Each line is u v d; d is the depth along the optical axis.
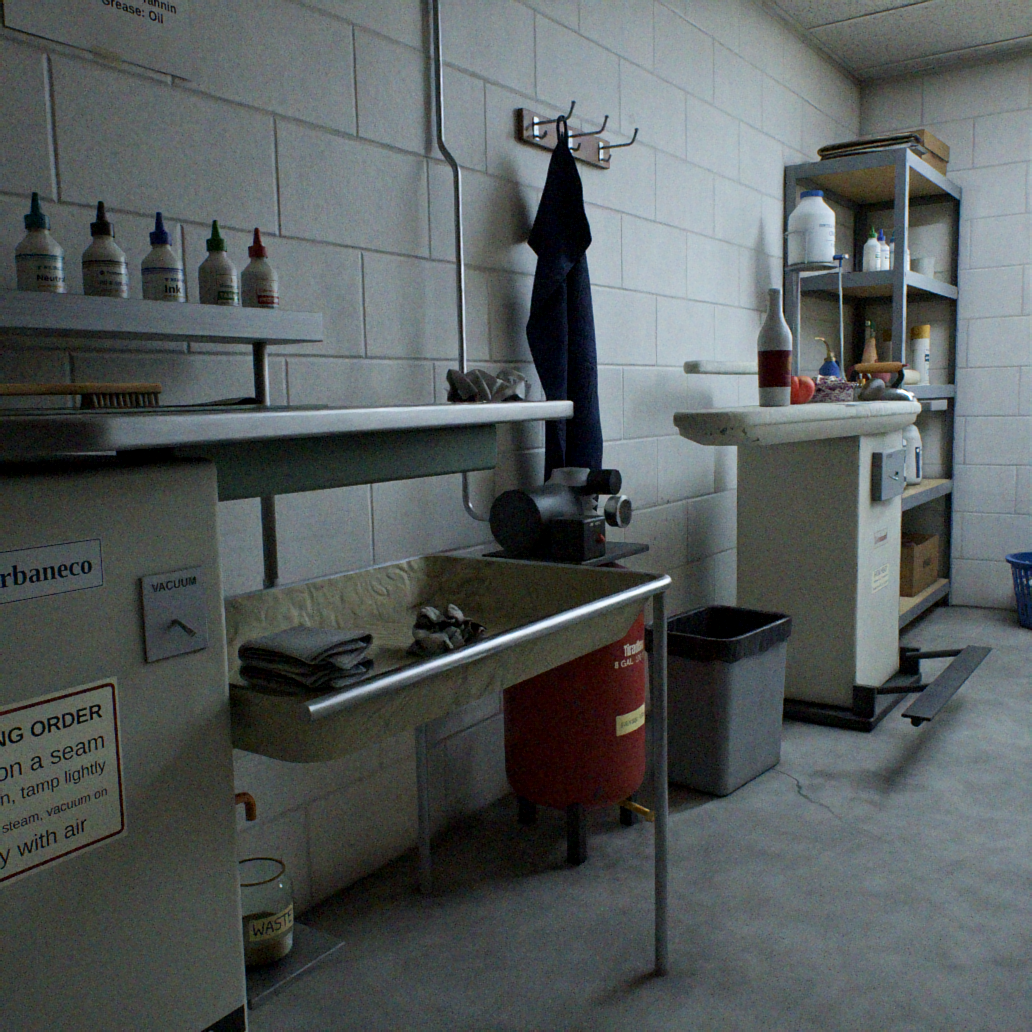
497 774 2.357
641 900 1.880
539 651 1.343
